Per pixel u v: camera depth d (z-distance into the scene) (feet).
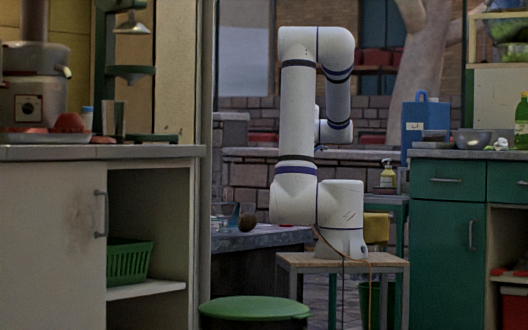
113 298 10.243
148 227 11.319
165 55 12.104
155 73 10.775
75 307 9.728
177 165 10.837
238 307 10.179
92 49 12.483
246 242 14.791
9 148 8.975
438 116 15.653
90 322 9.879
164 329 11.227
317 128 15.810
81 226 9.751
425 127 15.523
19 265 9.206
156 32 11.977
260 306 10.233
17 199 9.167
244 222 14.965
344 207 13.761
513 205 14.062
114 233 11.592
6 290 9.104
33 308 9.342
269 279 15.346
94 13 12.454
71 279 9.680
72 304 9.698
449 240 14.515
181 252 11.076
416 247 14.796
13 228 9.143
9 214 9.104
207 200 12.824
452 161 14.467
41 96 10.459
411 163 14.813
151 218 11.293
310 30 14.249
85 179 9.775
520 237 15.035
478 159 14.262
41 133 9.252
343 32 14.215
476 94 15.977
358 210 13.844
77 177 9.698
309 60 14.203
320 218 13.844
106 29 10.916
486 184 14.227
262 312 10.087
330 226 13.813
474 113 16.002
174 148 10.568
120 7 10.755
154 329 11.304
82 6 12.372
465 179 14.366
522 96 15.177
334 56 14.231
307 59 14.189
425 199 14.817
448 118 15.892
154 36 11.954
